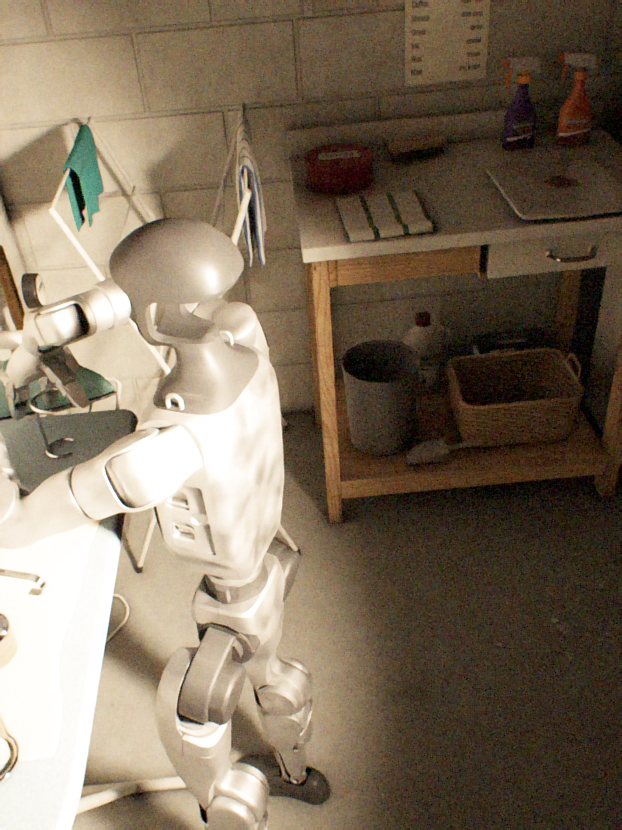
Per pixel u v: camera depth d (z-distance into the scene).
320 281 1.939
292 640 2.087
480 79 2.241
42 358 1.232
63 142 2.267
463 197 2.006
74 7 2.076
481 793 1.745
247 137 1.940
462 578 2.210
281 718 1.582
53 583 1.098
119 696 1.995
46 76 2.166
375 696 1.944
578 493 2.440
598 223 1.858
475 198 1.996
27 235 2.420
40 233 2.415
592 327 2.731
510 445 2.387
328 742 1.860
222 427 0.958
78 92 2.194
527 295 2.642
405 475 2.317
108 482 0.911
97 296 1.173
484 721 1.875
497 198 1.986
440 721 1.882
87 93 2.197
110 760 1.865
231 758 1.847
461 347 2.745
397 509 2.437
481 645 2.037
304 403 2.834
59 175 2.319
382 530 2.372
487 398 2.558
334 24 2.137
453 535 2.338
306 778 1.745
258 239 1.872
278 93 2.227
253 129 2.278
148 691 2.000
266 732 1.633
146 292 0.896
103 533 1.167
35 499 0.943
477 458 2.352
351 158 2.076
